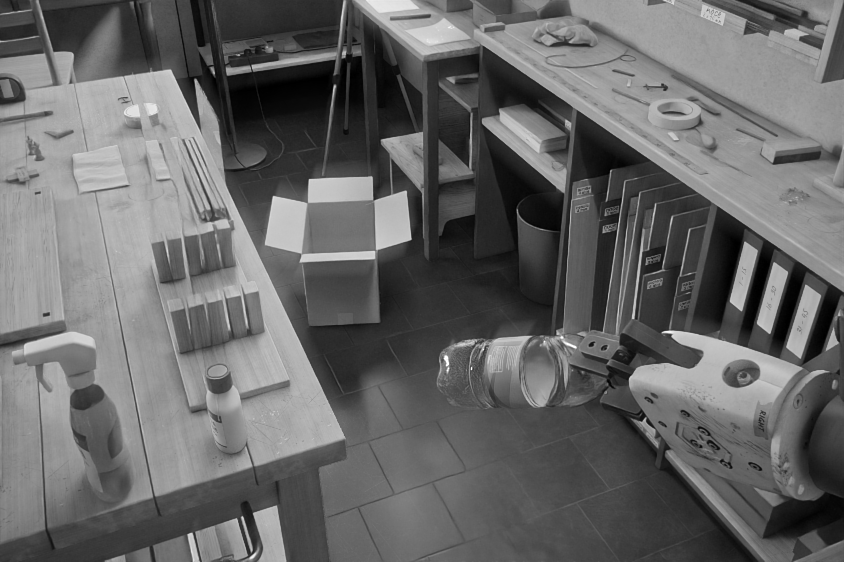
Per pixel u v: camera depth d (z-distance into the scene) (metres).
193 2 3.881
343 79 4.389
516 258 2.938
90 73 3.943
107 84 2.138
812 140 1.747
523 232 2.594
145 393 1.163
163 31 3.973
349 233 2.806
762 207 1.578
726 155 1.763
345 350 2.523
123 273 1.413
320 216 2.761
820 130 1.787
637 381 0.511
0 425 1.103
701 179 1.675
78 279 1.399
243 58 3.760
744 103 1.979
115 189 1.664
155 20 3.932
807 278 1.559
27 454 1.069
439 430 2.239
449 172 2.948
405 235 2.499
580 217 2.262
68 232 1.527
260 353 1.214
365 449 2.184
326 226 2.784
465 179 2.977
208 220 1.517
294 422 1.112
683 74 2.159
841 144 1.744
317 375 2.429
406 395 2.355
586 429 2.236
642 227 2.108
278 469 1.068
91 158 1.767
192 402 1.129
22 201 1.577
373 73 3.110
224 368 1.025
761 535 1.850
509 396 0.631
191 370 1.184
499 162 2.749
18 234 1.477
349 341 2.559
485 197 2.803
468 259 2.936
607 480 2.088
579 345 0.586
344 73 4.452
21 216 1.530
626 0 2.309
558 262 2.361
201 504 1.137
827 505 1.928
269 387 1.159
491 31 2.457
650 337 0.510
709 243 1.723
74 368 0.916
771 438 0.451
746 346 1.816
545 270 2.615
